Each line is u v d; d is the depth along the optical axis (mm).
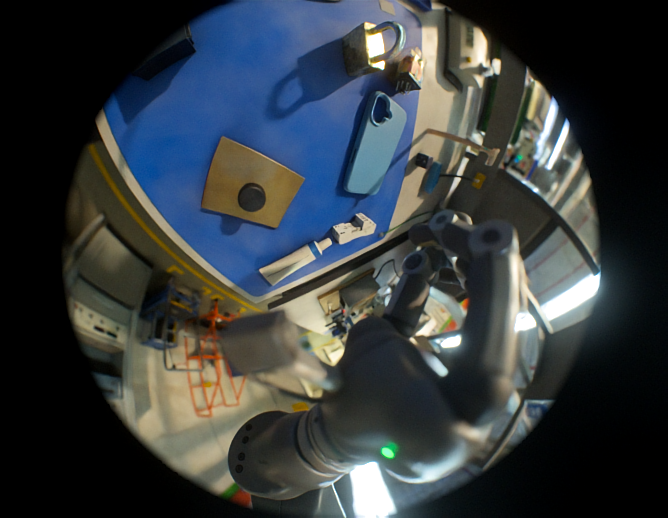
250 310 1951
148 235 472
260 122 82
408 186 257
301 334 3015
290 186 143
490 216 277
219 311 1552
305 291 396
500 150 129
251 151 95
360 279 493
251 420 56
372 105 98
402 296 91
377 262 495
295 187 147
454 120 152
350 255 347
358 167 159
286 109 83
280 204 153
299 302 410
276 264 216
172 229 95
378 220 292
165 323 496
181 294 857
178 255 747
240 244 166
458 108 125
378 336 56
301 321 592
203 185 92
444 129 167
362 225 234
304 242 229
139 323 421
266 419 60
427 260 94
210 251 144
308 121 101
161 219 79
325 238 249
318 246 222
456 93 94
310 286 407
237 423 698
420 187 283
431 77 73
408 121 135
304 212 186
